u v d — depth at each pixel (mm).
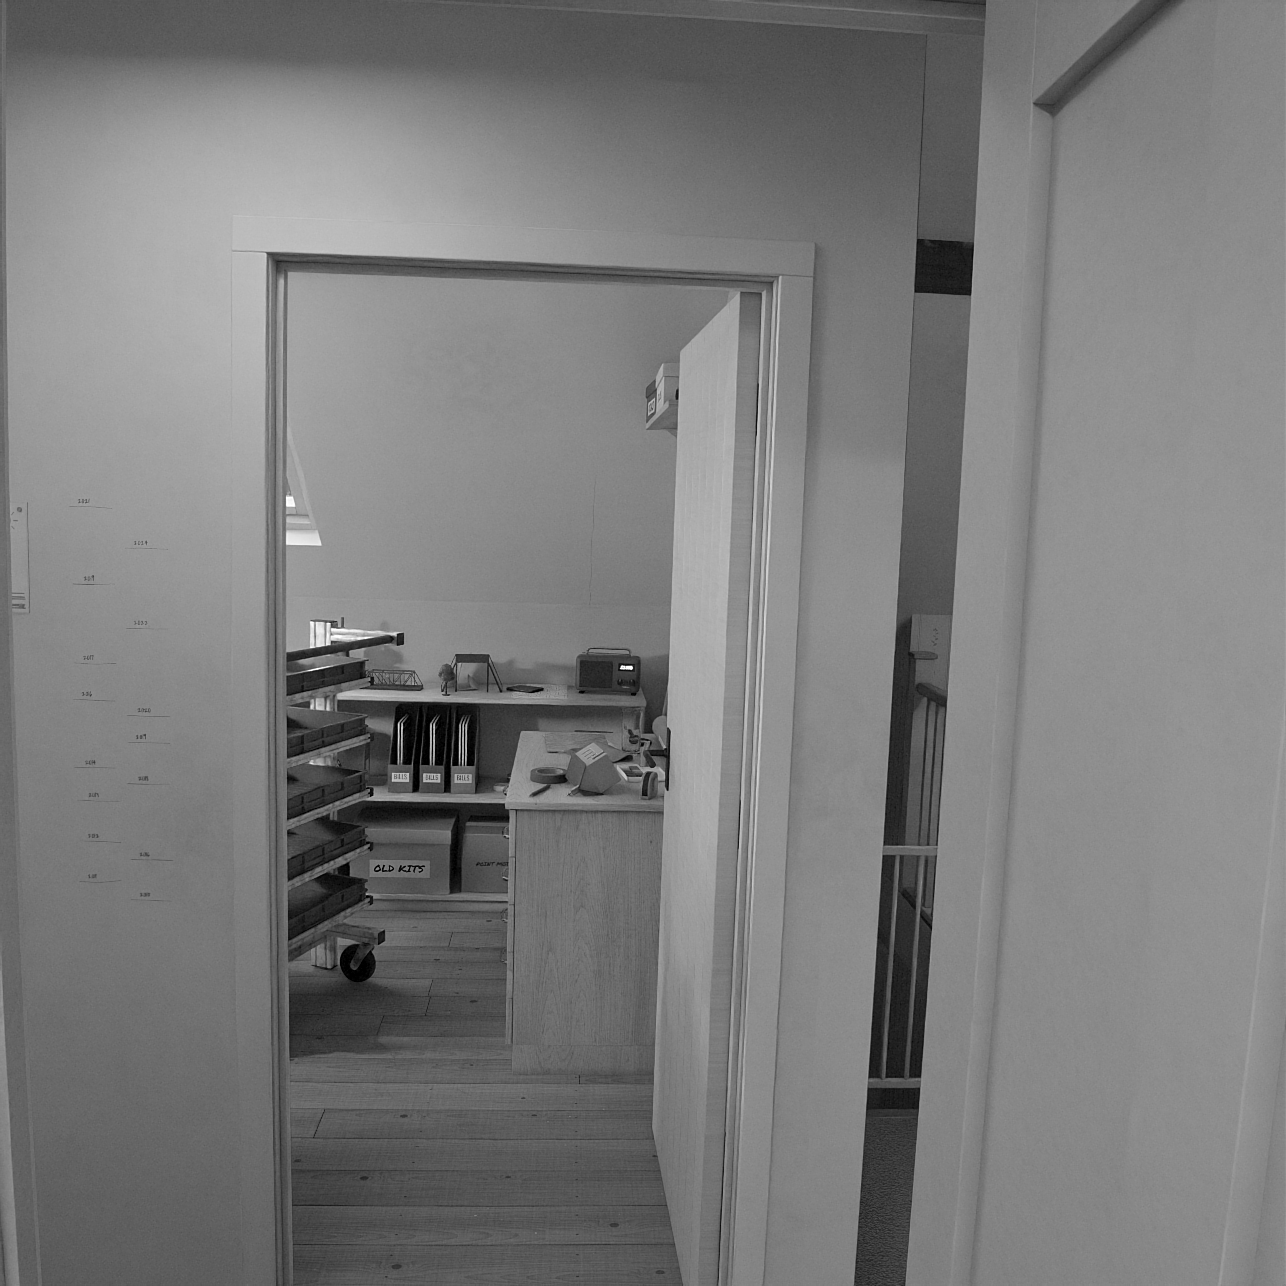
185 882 1936
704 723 2278
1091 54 619
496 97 1825
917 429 3975
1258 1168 440
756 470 1966
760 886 1986
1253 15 448
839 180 1875
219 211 1818
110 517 1860
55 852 1916
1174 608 534
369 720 4811
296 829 3900
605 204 1855
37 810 1906
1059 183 688
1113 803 593
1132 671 576
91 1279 2006
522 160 1839
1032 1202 680
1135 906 563
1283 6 427
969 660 796
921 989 4646
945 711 4537
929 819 4698
